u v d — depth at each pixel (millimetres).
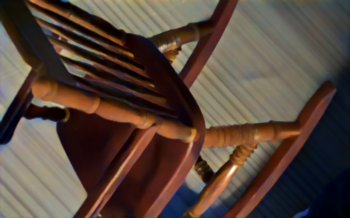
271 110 398
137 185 189
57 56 152
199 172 201
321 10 395
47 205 405
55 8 178
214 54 398
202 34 213
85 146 204
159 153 184
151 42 195
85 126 205
